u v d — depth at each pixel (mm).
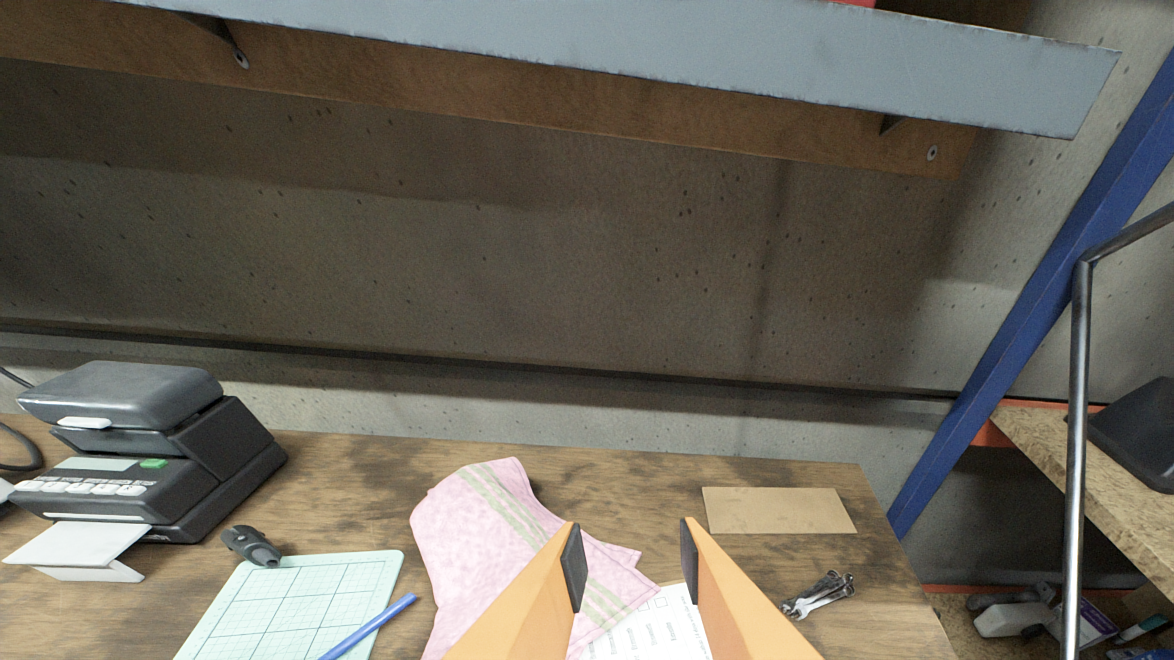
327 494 495
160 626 366
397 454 558
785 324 492
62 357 497
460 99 331
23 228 400
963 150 364
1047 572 935
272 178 377
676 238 422
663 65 232
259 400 548
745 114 342
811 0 216
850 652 416
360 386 537
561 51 227
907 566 506
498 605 71
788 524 533
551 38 223
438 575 396
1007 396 580
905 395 582
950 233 426
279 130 353
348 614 388
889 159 367
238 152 363
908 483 675
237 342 498
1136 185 366
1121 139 360
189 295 449
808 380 551
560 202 397
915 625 446
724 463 616
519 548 406
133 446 414
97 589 385
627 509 527
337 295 453
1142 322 503
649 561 472
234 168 371
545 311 473
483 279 446
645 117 342
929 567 905
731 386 563
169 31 301
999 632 815
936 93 243
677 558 479
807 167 382
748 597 74
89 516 384
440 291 453
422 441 582
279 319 471
